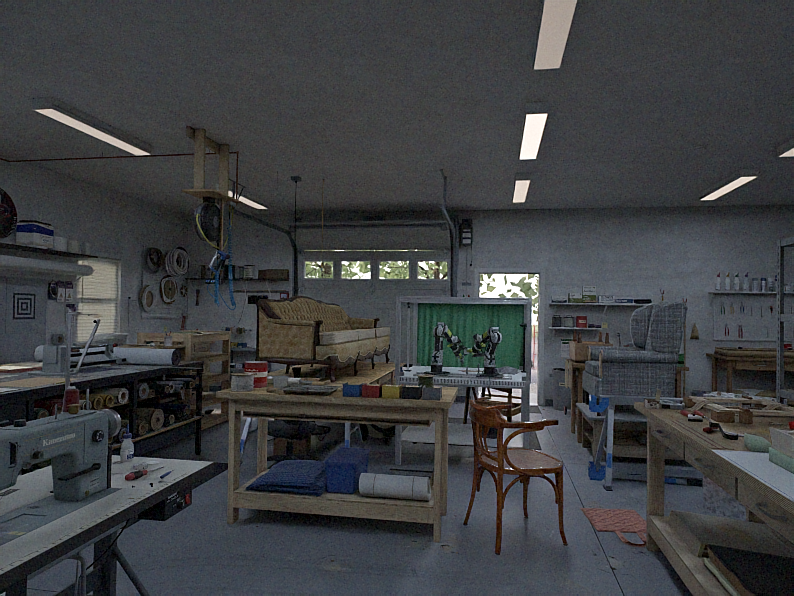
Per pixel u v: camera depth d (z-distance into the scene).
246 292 9.070
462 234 8.362
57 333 6.540
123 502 1.759
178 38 3.243
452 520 3.641
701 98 4.020
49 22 3.083
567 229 8.249
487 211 8.461
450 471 4.765
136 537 3.296
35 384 3.486
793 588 2.208
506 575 2.887
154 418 4.496
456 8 2.880
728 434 2.347
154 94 4.097
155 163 6.045
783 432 1.906
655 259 8.025
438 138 5.033
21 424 1.580
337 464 3.506
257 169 6.238
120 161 5.984
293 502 3.447
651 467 3.218
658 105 4.166
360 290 8.708
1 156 5.801
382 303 8.643
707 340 7.883
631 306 8.071
